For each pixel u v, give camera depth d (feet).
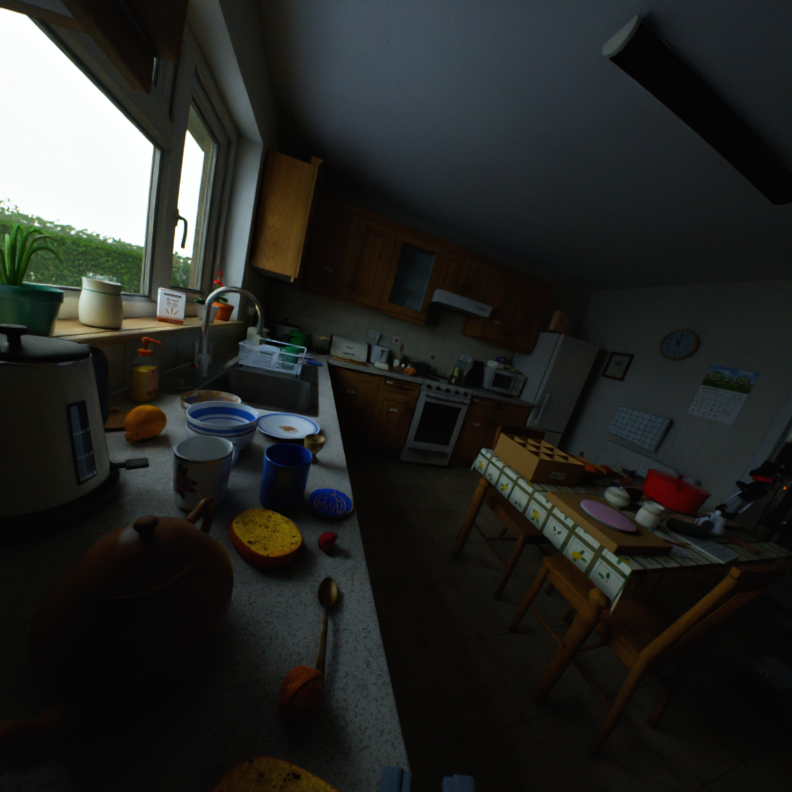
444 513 6.894
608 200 5.461
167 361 3.095
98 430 1.153
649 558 2.822
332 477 1.933
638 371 8.973
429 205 7.756
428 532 6.038
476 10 2.864
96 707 0.534
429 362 10.272
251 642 0.862
